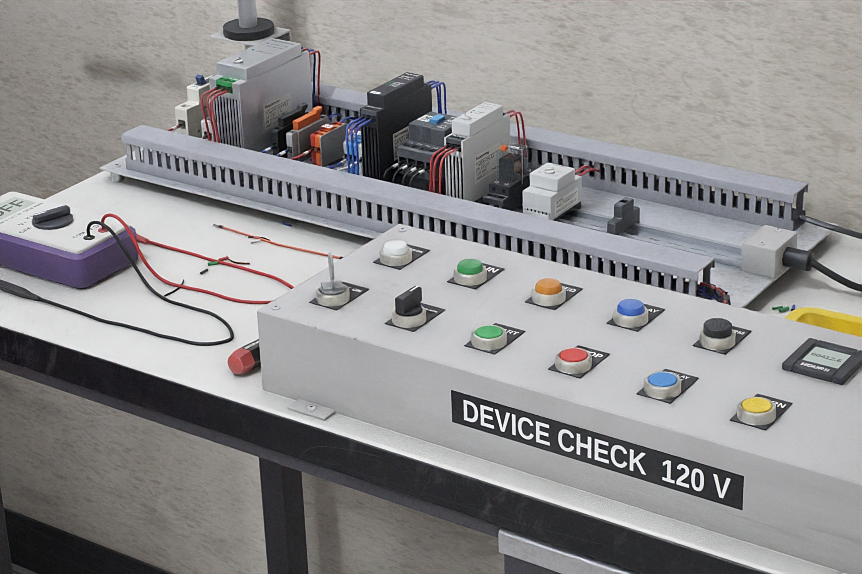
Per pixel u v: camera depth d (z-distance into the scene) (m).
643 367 1.547
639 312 1.608
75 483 2.924
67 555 2.998
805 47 1.961
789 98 1.993
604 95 2.121
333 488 2.604
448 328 1.620
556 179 1.934
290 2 2.327
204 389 1.703
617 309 1.616
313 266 1.927
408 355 1.581
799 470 1.403
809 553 1.426
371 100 2.007
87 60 2.564
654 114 2.093
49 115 2.647
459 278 1.693
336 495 2.606
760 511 1.437
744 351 1.566
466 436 1.578
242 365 1.713
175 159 2.087
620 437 1.486
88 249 1.888
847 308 1.805
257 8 2.360
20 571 3.068
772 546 1.443
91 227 1.927
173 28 2.453
